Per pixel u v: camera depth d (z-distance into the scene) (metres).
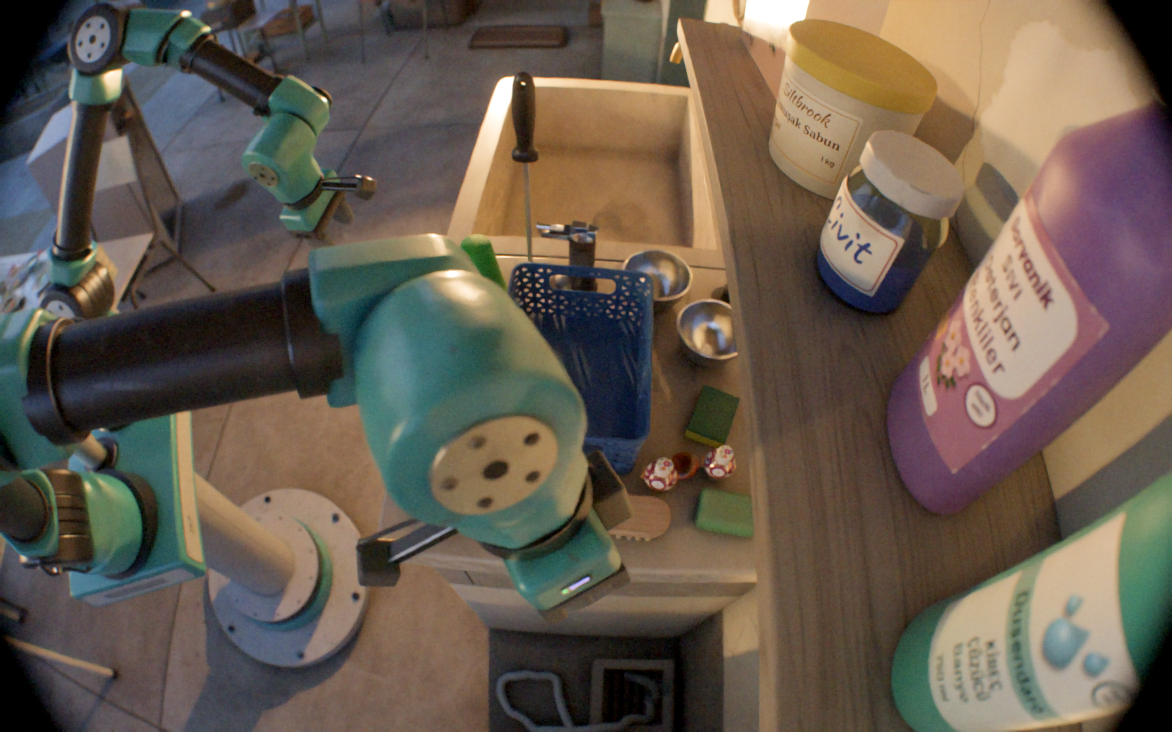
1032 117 0.269
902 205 0.260
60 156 1.389
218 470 1.586
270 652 1.252
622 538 0.710
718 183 0.394
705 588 0.852
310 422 1.707
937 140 0.401
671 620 1.138
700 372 0.855
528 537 0.250
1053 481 0.262
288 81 0.608
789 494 0.262
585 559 0.267
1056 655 0.110
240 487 1.562
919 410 0.246
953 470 0.225
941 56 0.370
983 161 0.338
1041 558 0.145
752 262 0.347
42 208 2.446
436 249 0.256
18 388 0.159
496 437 0.197
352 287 0.231
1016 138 0.292
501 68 3.014
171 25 0.489
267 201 2.321
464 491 0.206
